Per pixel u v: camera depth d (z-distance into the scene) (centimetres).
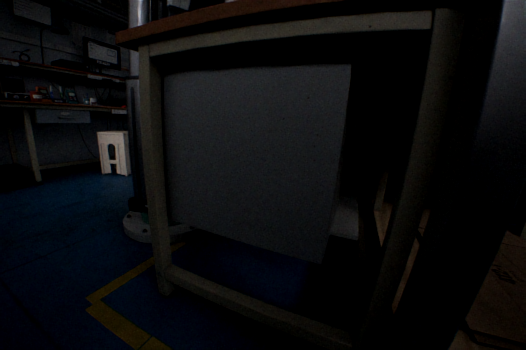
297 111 38.9
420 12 24.7
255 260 87.0
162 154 53.8
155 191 53.6
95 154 256.8
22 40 169.5
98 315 54.6
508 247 67.9
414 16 25.0
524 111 16.7
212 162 49.3
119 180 186.2
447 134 88.1
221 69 43.1
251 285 72.6
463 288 22.0
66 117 162.6
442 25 24.0
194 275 59.0
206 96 46.1
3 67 153.6
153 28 40.6
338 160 37.8
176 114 50.7
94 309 56.3
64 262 74.2
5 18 156.0
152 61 45.9
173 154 53.9
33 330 47.1
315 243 43.3
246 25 34.5
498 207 19.1
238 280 74.7
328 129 37.3
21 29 167.8
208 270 78.8
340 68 34.2
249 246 97.2
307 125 38.7
